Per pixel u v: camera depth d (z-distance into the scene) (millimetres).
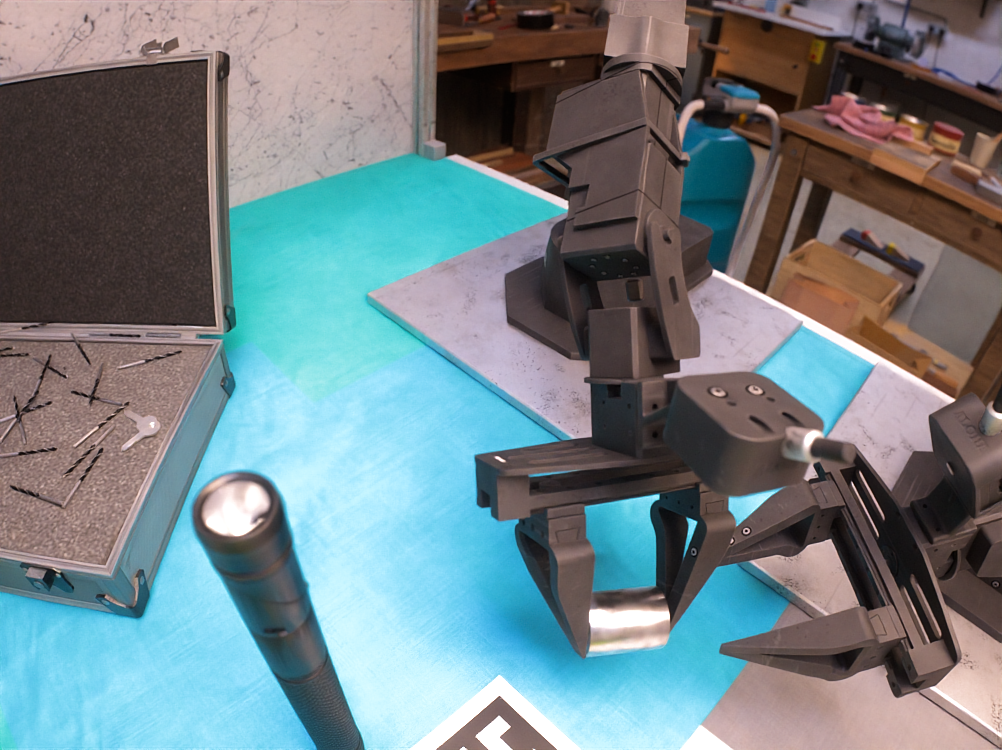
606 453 292
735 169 1879
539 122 3140
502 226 854
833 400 608
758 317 695
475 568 440
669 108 317
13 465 404
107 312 527
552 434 549
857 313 1778
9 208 486
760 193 2021
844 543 336
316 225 832
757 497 503
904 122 1637
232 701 347
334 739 283
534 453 300
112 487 400
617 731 350
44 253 504
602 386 301
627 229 280
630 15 321
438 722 350
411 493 489
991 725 323
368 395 574
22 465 405
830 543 450
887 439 546
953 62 3077
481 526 469
